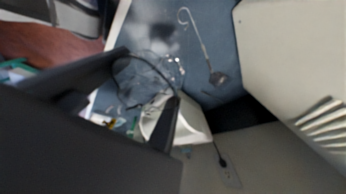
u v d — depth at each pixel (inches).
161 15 6.25
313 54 3.27
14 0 8.79
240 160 12.22
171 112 2.94
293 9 3.04
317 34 2.86
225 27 7.00
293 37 3.55
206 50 8.56
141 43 7.79
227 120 15.72
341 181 6.89
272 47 4.71
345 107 3.20
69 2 10.90
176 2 5.72
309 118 5.10
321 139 5.13
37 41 32.01
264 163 10.47
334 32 2.51
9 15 8.53
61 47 34.36
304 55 3.56
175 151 21.47
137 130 31.33
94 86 2.00
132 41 7.61
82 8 11.83
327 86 3.44
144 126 14.50
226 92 14.56
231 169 12.30
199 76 11.38
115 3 20.91
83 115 88.69
